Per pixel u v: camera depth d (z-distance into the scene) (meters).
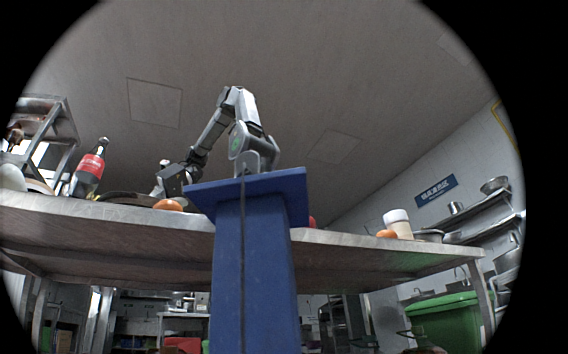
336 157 3.438
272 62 2.174
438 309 1.073
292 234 0.556
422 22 1.750
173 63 2.128
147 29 1.819
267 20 1.828
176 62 2.121
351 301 3.703
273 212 0.319
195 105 2.579
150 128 2.833
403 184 3.743
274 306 0.260
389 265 0.967
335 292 1.424
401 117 2.781
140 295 6.172
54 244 0.636
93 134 2.837
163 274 0.960
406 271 1.106
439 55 2.025
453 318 1.001
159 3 1.638
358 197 4.511
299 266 0.907
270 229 0.308
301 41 1.995
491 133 2.436
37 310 0.815
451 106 2.588
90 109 2.497
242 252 0.227
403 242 0.680
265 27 1.881
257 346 0.244
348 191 4.305
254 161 0.364
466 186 2.743
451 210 2.719
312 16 1.799
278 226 0.308
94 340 3.534
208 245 0.664
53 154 2.836
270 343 0.242
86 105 2.442
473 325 0.923
